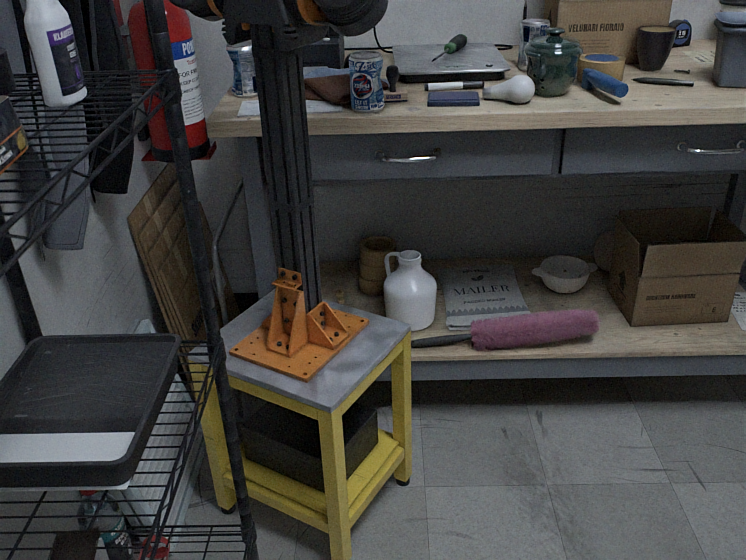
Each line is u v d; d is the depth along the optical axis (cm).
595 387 208.5
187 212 110.9
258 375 141.1
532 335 182.3
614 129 152.0
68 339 116.1
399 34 198.9
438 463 183.8
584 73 156.6
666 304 188.4
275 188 134.9
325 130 147.0
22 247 58.9
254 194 160.6
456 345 186.8
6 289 119.2
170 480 95.9
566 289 204.1
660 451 185.0
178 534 149.9
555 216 226.6
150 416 102.1
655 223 198.6
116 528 131.7
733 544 159.2
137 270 180.4
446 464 183.4
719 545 159.1
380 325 155.3
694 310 189.7
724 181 220.0
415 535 164.1
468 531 164.6
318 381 138.9
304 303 144.1
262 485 159.8
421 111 147.2
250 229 165.1
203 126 182.6
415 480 178.9
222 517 170.5
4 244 114.3
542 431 193.0
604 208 225.0
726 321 192.0
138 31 165.9
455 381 212.9
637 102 148.0
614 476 178.0
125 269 172.4
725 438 188.5
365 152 155.1
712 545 159.2
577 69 161.5
